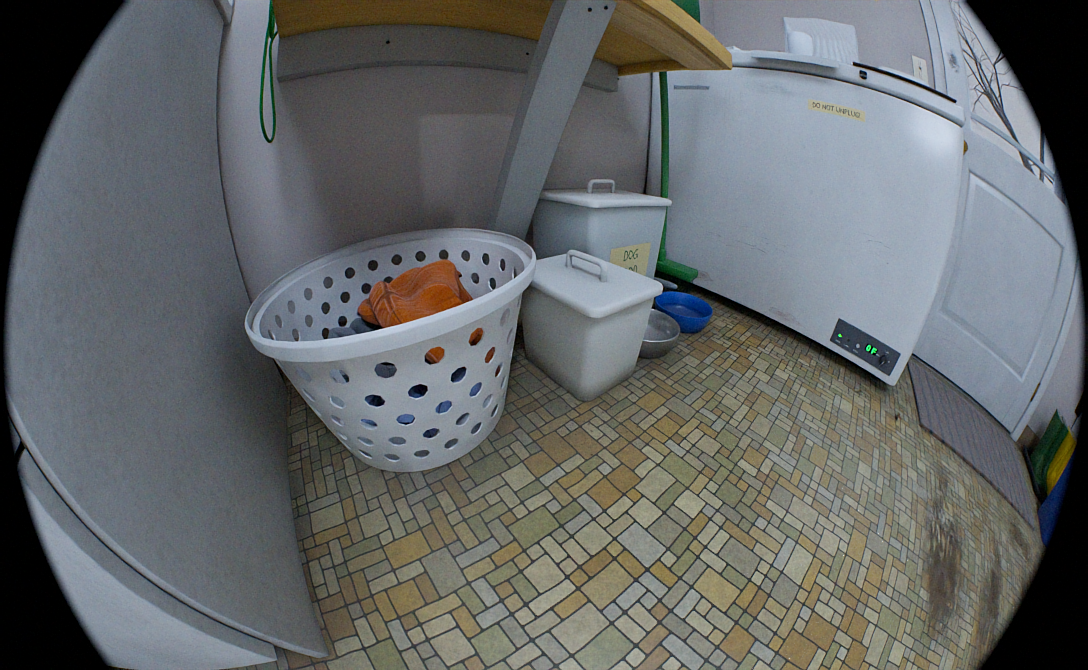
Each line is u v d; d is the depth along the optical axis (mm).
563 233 708
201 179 226
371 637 213
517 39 496
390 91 452
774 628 201
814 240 616
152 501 73
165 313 151
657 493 402
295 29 224
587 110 749
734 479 407
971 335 397
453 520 366
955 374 486
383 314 398
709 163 788
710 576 286
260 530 215
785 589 241
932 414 412
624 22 348
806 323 709
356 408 309
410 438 368
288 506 324
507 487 416
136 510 53
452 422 392
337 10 227
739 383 607
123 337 81
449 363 328
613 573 307
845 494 333
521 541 346
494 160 676
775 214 686
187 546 89
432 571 301
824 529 296
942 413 403
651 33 375
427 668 196
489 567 314
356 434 349
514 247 528
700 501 383
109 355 62
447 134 577
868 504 300
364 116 450
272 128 341
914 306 405
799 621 195
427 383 324
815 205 576
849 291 570
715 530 340
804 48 386
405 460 399
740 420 514
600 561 322
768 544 304
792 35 386
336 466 416
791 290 723
